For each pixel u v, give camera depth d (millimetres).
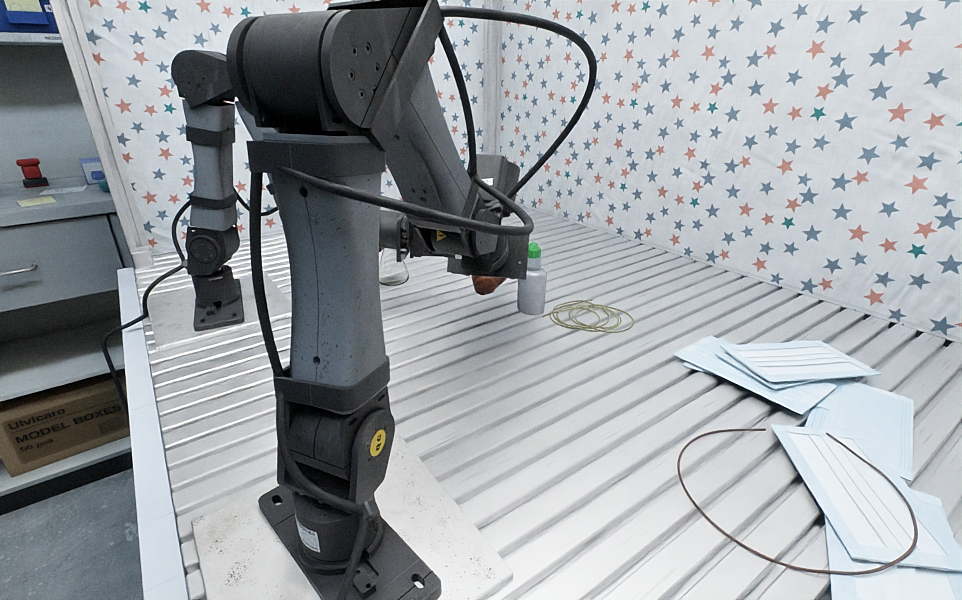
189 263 797
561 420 591
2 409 1383
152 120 1048
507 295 920
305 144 288
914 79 719
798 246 904
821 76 812
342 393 341
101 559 1324
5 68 1409
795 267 917
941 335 765
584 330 791
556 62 1273
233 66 290
